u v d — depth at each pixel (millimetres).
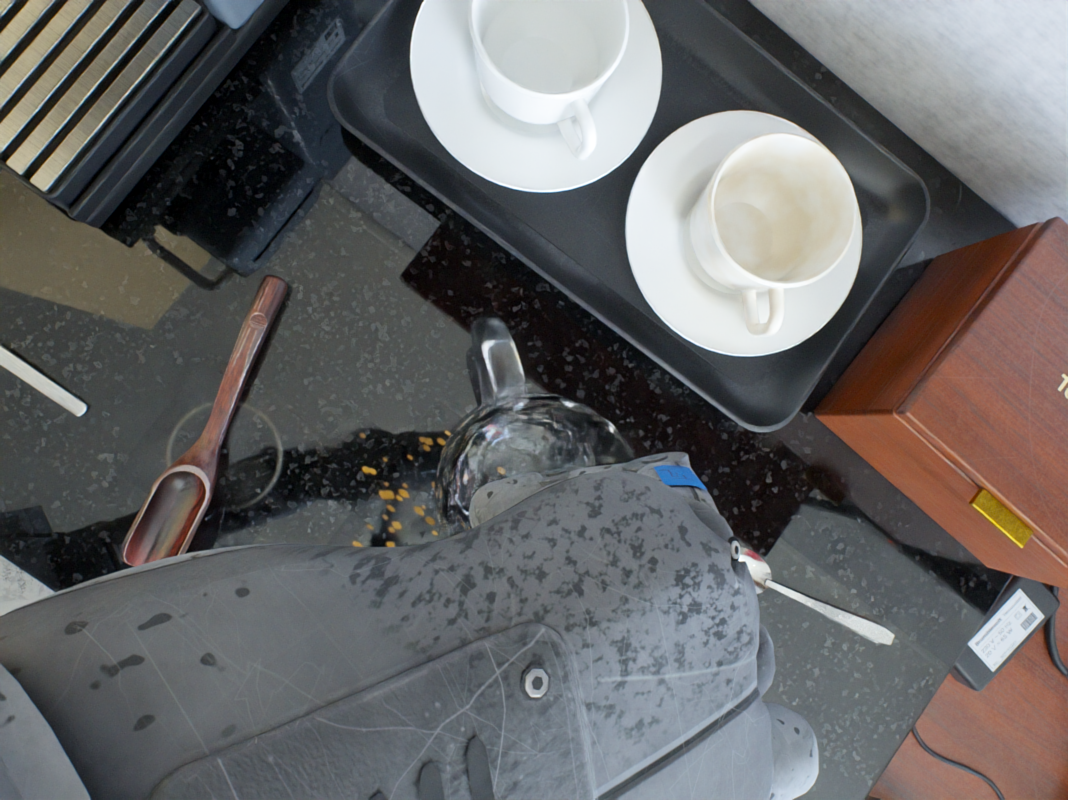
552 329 426
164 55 378
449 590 73
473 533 83
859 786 444
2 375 390
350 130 390
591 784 73
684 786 83
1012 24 354
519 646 71
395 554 76
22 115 348
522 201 420
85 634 59
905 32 396
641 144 429
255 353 396
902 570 449
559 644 73
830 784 441
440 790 63
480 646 69
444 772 63
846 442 443
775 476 441
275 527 405
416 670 65
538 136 412
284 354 407
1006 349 360
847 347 448
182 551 374
